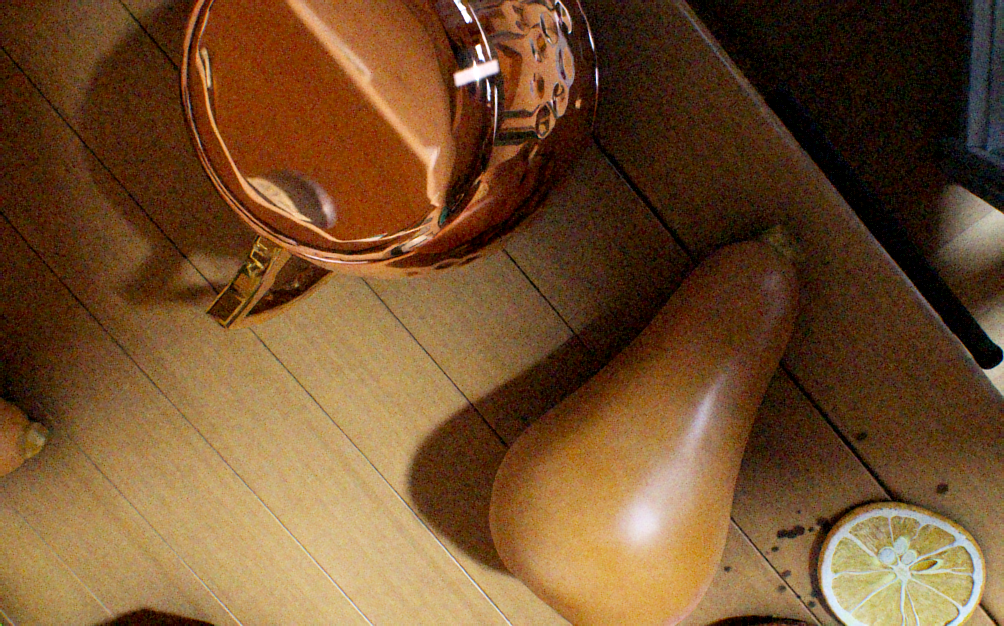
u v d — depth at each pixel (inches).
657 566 9.32
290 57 7.28
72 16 11.59
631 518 9.26
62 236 12.48
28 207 12.46
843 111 43.39
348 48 7.17
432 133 7.22
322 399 12.37
